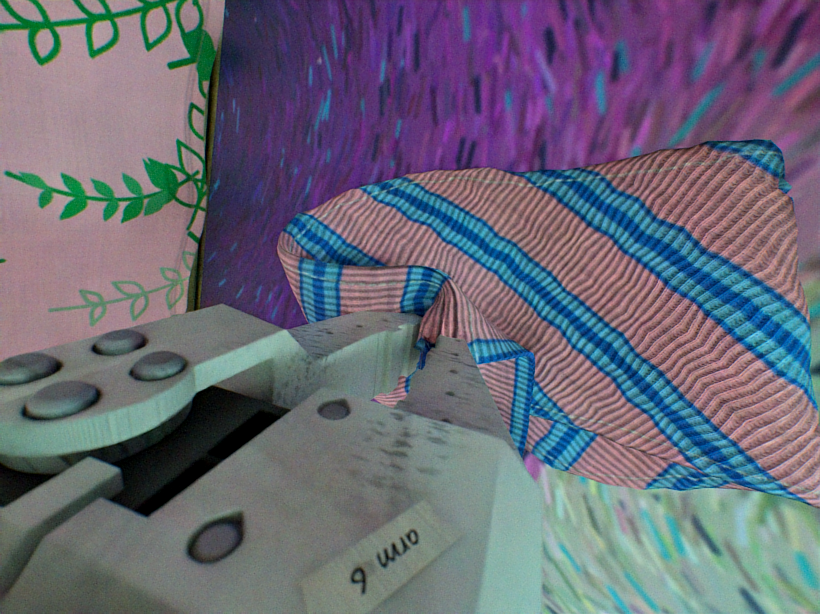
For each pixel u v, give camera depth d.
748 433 0.092
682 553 0.117
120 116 0.210
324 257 0.125
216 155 0.240
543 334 0.126
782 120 0.091
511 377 0.132
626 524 0.125
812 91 0.088
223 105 0.228
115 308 0.257
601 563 0.132
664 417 0.106
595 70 0.113
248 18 0.203
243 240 0.236
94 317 0.249
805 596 0.101
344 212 0.130
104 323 0.255
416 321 0.111
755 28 0.092
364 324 0.101
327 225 0.127
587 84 0.114
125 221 0.226
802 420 0.088
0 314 0.213
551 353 0.126
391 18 0.151
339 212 0.129
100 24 0.186
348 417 0.050
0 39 0.168
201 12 0.208
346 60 0.168
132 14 0.190
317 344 0.083
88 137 0.201
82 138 0.199
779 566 0.103
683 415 0.102
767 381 0.088
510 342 0.115
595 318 0.116
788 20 0.089
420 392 0.071
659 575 0.122
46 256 0.211
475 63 0.134
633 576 0.126
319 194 0.190
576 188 0.116
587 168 0.115
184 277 0.282
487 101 0.133
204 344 0.057
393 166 0.161
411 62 0.149
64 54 0.185
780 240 0.085
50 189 0.194
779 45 0.090
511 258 0.128
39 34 0.175
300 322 0.213
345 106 0.172
